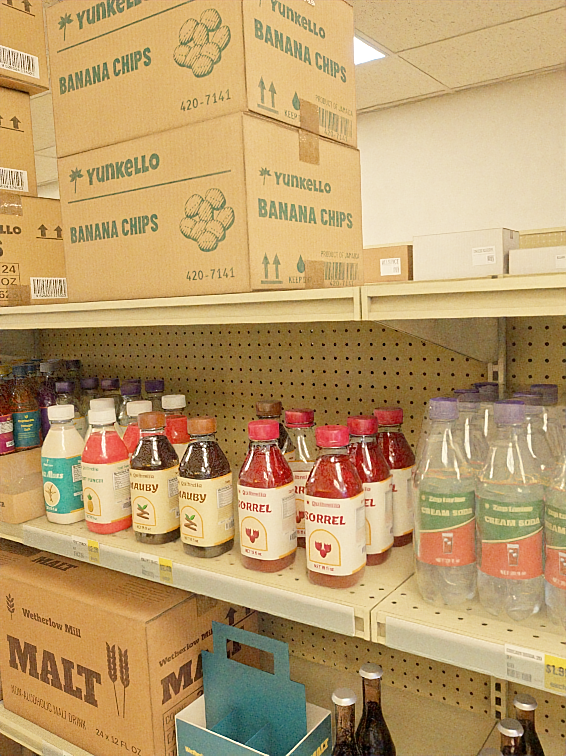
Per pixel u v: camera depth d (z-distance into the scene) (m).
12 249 1.234
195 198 0.832
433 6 2.290
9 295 1.231
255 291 0.811
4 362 1.652
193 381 1.481
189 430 0.919
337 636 1.339
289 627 1.407
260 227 0.811
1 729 1.230
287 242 0.857
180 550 0.955
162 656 1.021
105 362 1.640
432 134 3.351
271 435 0.857
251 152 0.792
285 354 1.331
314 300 0.748
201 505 0.906
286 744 0.985
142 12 0.859
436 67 2.895
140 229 0.895
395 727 1.142
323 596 0.786
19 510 1.108
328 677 1.303
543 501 0.689
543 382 1.055
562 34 2.586
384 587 0.802
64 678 1.125
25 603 1.165
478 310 0.636
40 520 1.123
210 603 1.109
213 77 0.809
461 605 0.747
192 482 0.908
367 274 3.186
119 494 1.040
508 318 1.074
